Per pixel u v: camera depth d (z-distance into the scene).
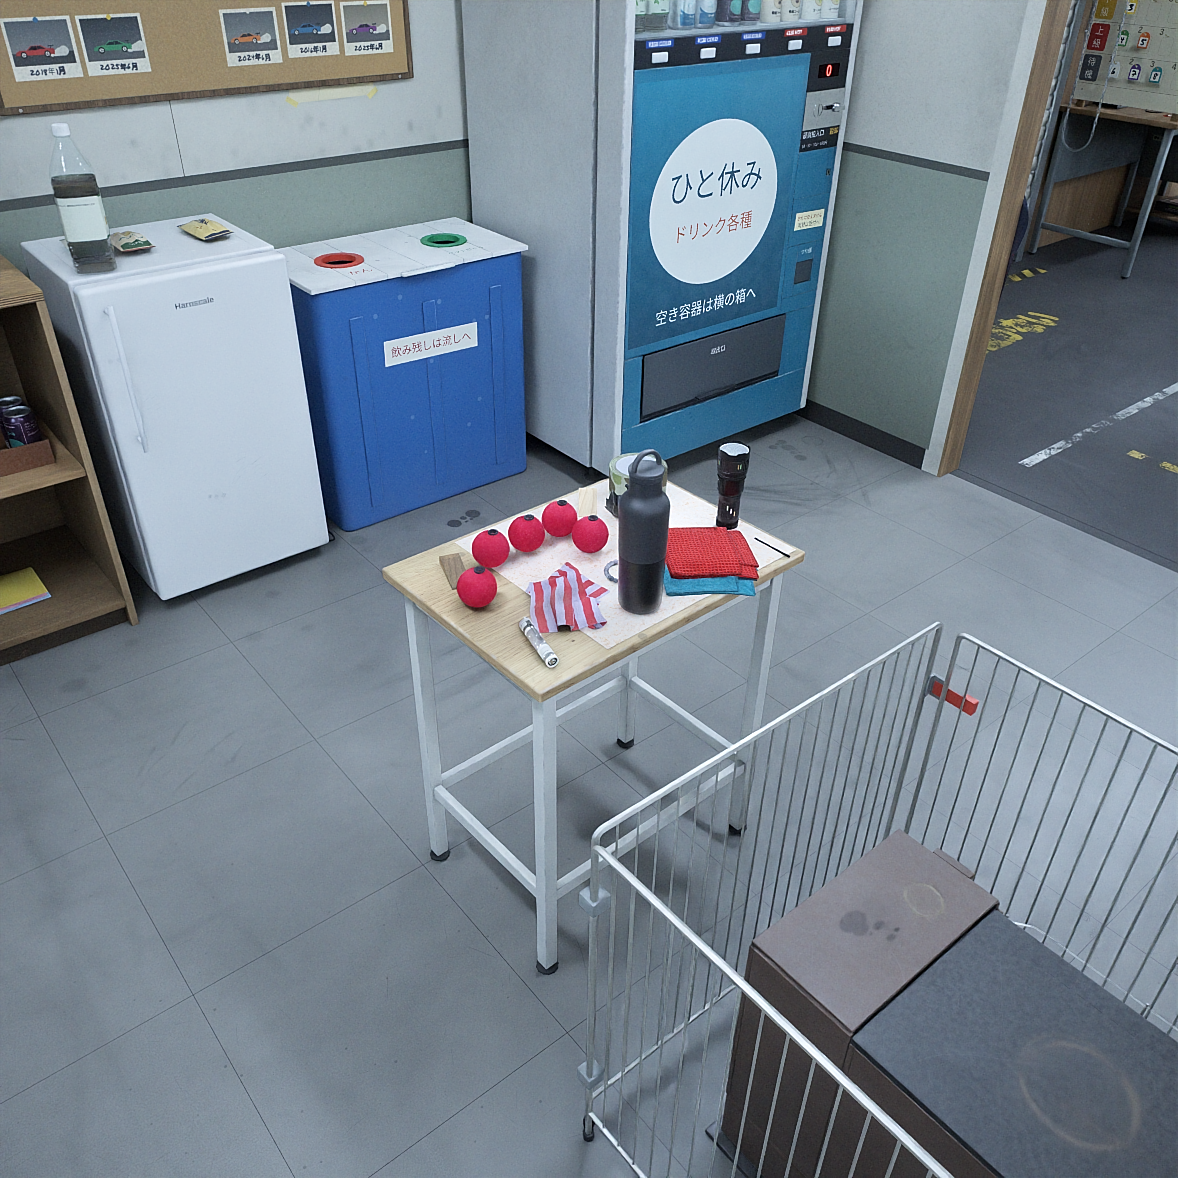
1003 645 2.573
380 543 2.924
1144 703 2.395
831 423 3.585
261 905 1.879
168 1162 1.498
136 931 1.827
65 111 2.403
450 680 2.423
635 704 2.362
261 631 2.570
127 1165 1.494
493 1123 1.553
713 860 1.984
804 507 3.138
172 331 2.306
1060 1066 1.160
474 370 2.990
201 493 2.528
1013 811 2.104
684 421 3.184
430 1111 1.567
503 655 1.434
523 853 1.991
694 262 2.901
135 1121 1.547
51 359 2.190
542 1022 1.694
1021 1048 1.177
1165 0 4.560
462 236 2.951
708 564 1.595
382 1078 1.609
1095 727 2.323
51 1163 1.494
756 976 1.300
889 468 3.362
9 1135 1.526
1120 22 4.729
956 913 1.325
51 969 1.761
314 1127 1.544
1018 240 2.947
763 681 1.825
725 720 2.321
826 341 3.478
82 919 1.847
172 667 2.446
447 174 3.103
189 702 2.342
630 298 2.807
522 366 3.101
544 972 1.765
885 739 2.278
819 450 3.463
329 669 2.449
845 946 1.281
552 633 1.478
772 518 3.079
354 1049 1.649
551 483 3.238
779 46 2.741
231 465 2.546
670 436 3.174
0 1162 1.494
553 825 1.574
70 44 2.342
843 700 2.386
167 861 1.960
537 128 2.793
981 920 1.329
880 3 2.904
